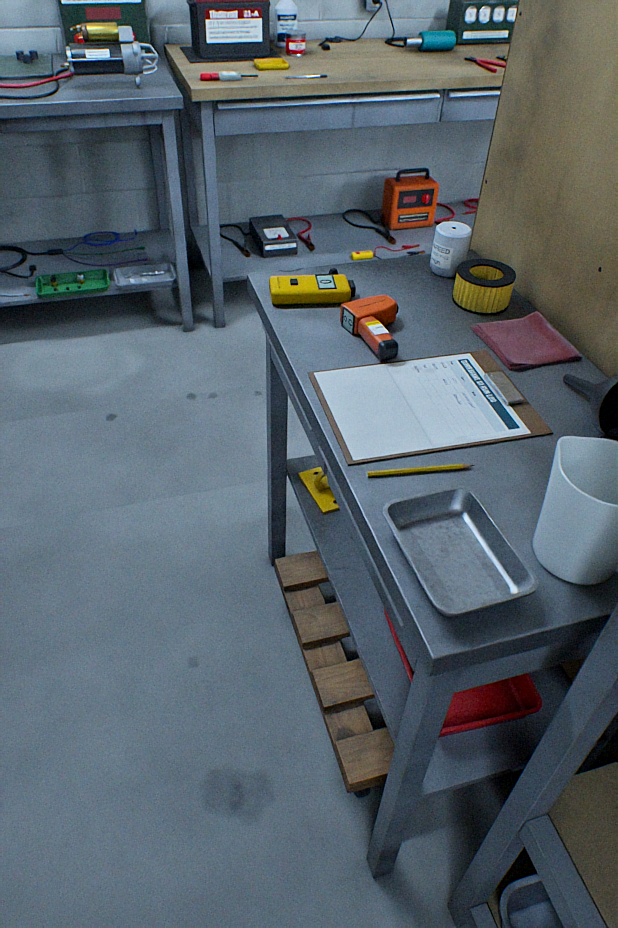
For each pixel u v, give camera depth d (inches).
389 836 46.46
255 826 54.78
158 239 115.99
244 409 94.80
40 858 52.62
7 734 59.77
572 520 29.49
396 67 96.48
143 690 63.22
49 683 63.47
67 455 86.77
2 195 110.99
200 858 52.94
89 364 101.77
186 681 64.02
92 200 115.49
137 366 101.74
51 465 85.32
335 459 37.92
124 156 112.36
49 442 88.52
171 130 88.90
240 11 93.62
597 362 45.35
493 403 41.67
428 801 56.59
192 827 54.59
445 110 97.41
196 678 64.28
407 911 50.70
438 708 34.88
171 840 53.83
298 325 48.02
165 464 86.05
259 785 57.17
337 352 45.62
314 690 59.16
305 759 58.90
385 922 50.14
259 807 55.86
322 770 58.24
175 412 93.87
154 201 118.54
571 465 32.01
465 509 34.78
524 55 47.21
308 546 76.71
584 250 44.70
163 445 88.72
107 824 54.57
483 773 44.33
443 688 33.49
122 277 105.47
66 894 50.88
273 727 60.94
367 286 52.54
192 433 90.67
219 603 70.66
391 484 36.36
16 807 55.32
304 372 43.79
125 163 113.11
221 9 92.84
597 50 40.57
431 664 28.95
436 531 33.89
